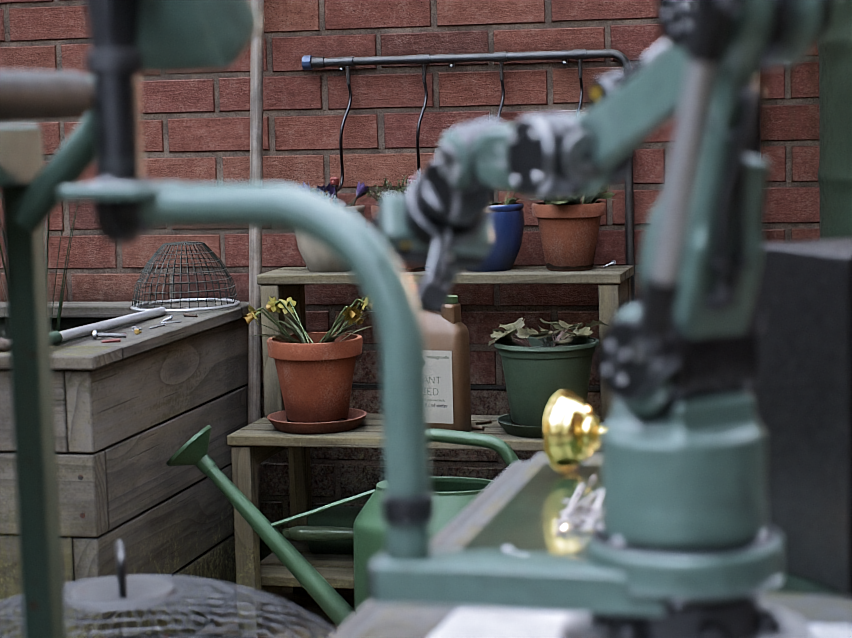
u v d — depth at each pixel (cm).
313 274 350.5
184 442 339.5
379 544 314.2
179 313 356.1
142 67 117.7
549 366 324.8
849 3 294.9
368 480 374.3
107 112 116.9
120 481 312.0
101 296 382.7
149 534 323.9
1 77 118.6
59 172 140.8
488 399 366.7
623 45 353.0
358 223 111.8
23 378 146.3
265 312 353.3
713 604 108.6
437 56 358.3
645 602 107.8
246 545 339.6
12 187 144.8
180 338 334.3
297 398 337.6
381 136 366.0
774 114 348.1
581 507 173.3
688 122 99.0
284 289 356.4
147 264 362.7
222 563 358.3
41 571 147.9
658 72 111.6
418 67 362.7
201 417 347.6
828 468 141.9
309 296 372.7
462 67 360.8
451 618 133.1
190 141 374.6
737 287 106.0
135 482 318.0
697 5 97.2
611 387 109.2
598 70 354.6
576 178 117.4
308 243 352.5
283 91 369.1
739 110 102.6
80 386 301.1
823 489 142.6
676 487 107.0
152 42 120.9
